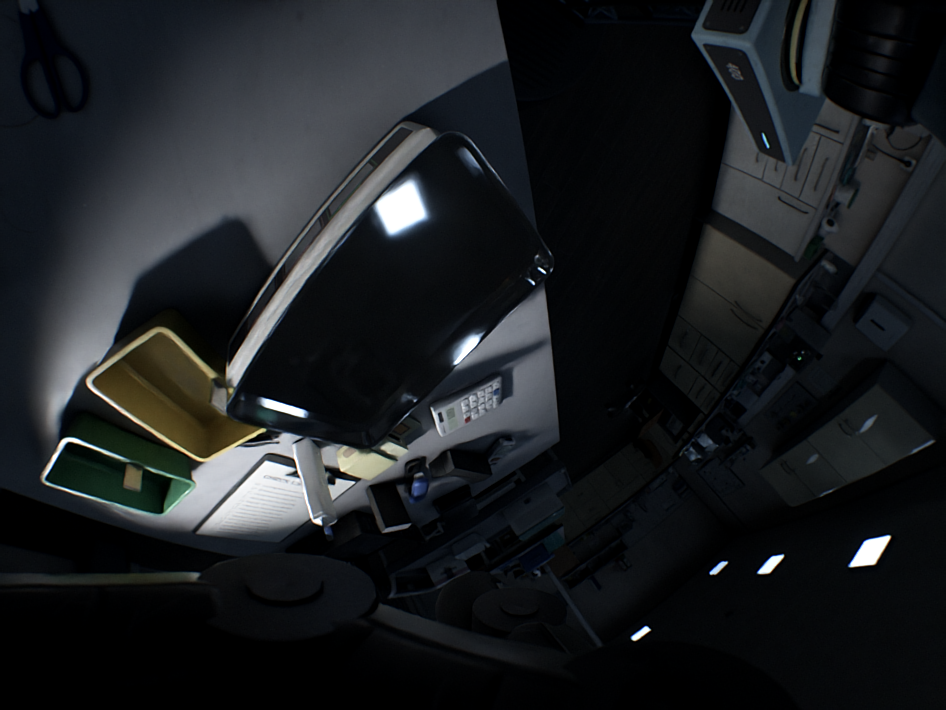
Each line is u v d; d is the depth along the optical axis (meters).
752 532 4.001
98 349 0.221
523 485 1.077
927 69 0.120
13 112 0.083
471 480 0.776
